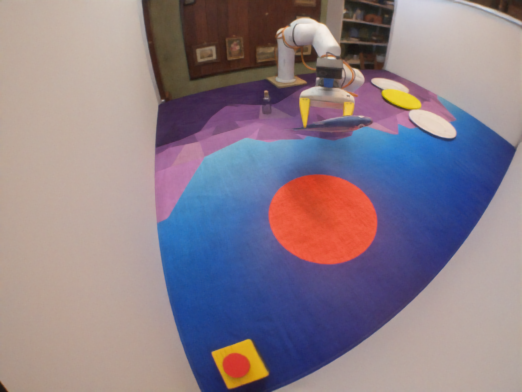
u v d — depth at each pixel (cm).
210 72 202.0
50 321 5.7
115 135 34.0
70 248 12.8
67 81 16.5
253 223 48.9
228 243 44.6
